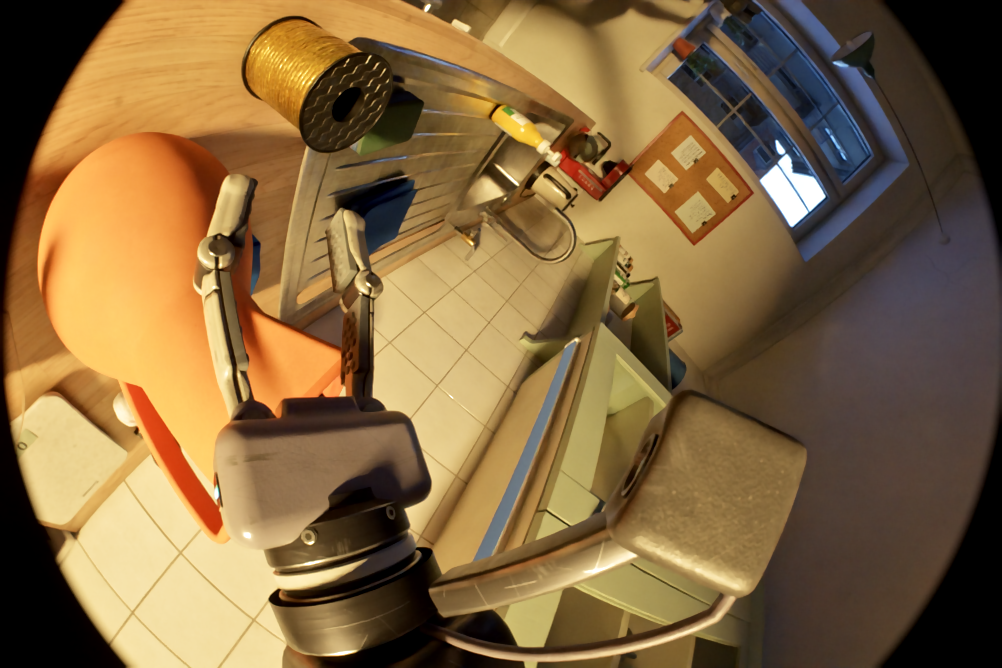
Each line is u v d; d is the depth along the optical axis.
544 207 1.882
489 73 0.423
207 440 0.089
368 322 0.102
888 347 0.828
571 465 0.411
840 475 0.779
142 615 0.132
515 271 1.217
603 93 1.421
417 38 0.253
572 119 1.065
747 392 1.624
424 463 0.081
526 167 1.252
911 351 0.685
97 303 0.065
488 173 1.255
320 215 0.390
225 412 0.095
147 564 0.188
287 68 0.131
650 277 1.889
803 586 0.608
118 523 0.184
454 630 0.052
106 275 0.066
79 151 0.056
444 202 0.779
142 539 0.203
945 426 0.392
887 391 0.746
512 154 1.236
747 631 0.391
